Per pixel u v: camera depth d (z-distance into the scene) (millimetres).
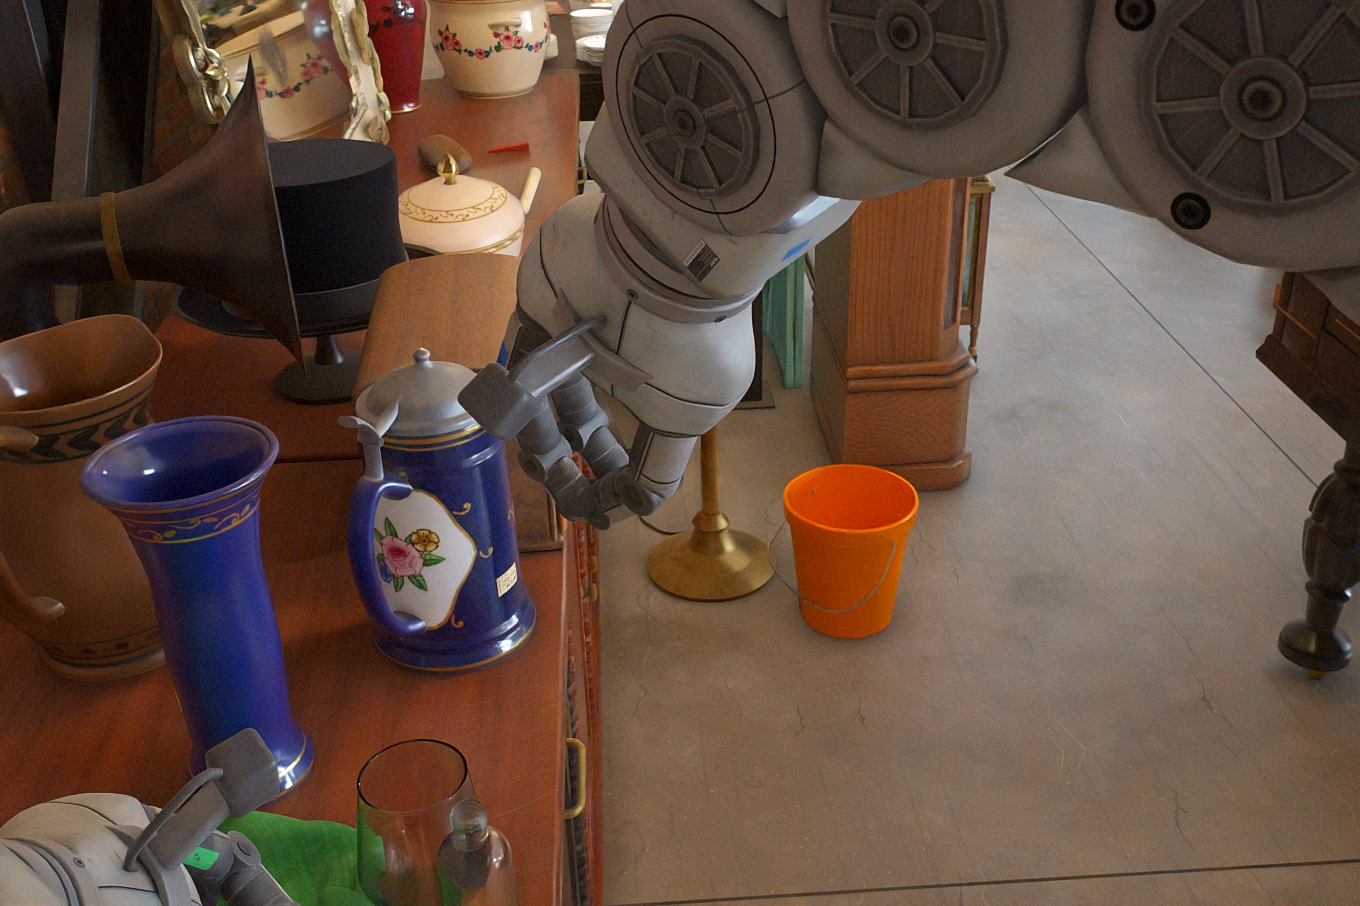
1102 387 3617
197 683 870
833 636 2657
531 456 539
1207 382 3627
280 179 1343
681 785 2302
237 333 1352
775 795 2274
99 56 1501
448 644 1033
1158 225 4743
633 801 2271
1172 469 3216
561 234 456
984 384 3653
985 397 3583
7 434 917
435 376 978
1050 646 2618
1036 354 3815
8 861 372
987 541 2957
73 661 1041
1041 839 2170
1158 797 2248
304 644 1080
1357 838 2156
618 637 2680
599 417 557
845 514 2752
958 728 2413
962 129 292
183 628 851
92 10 1506
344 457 1367
